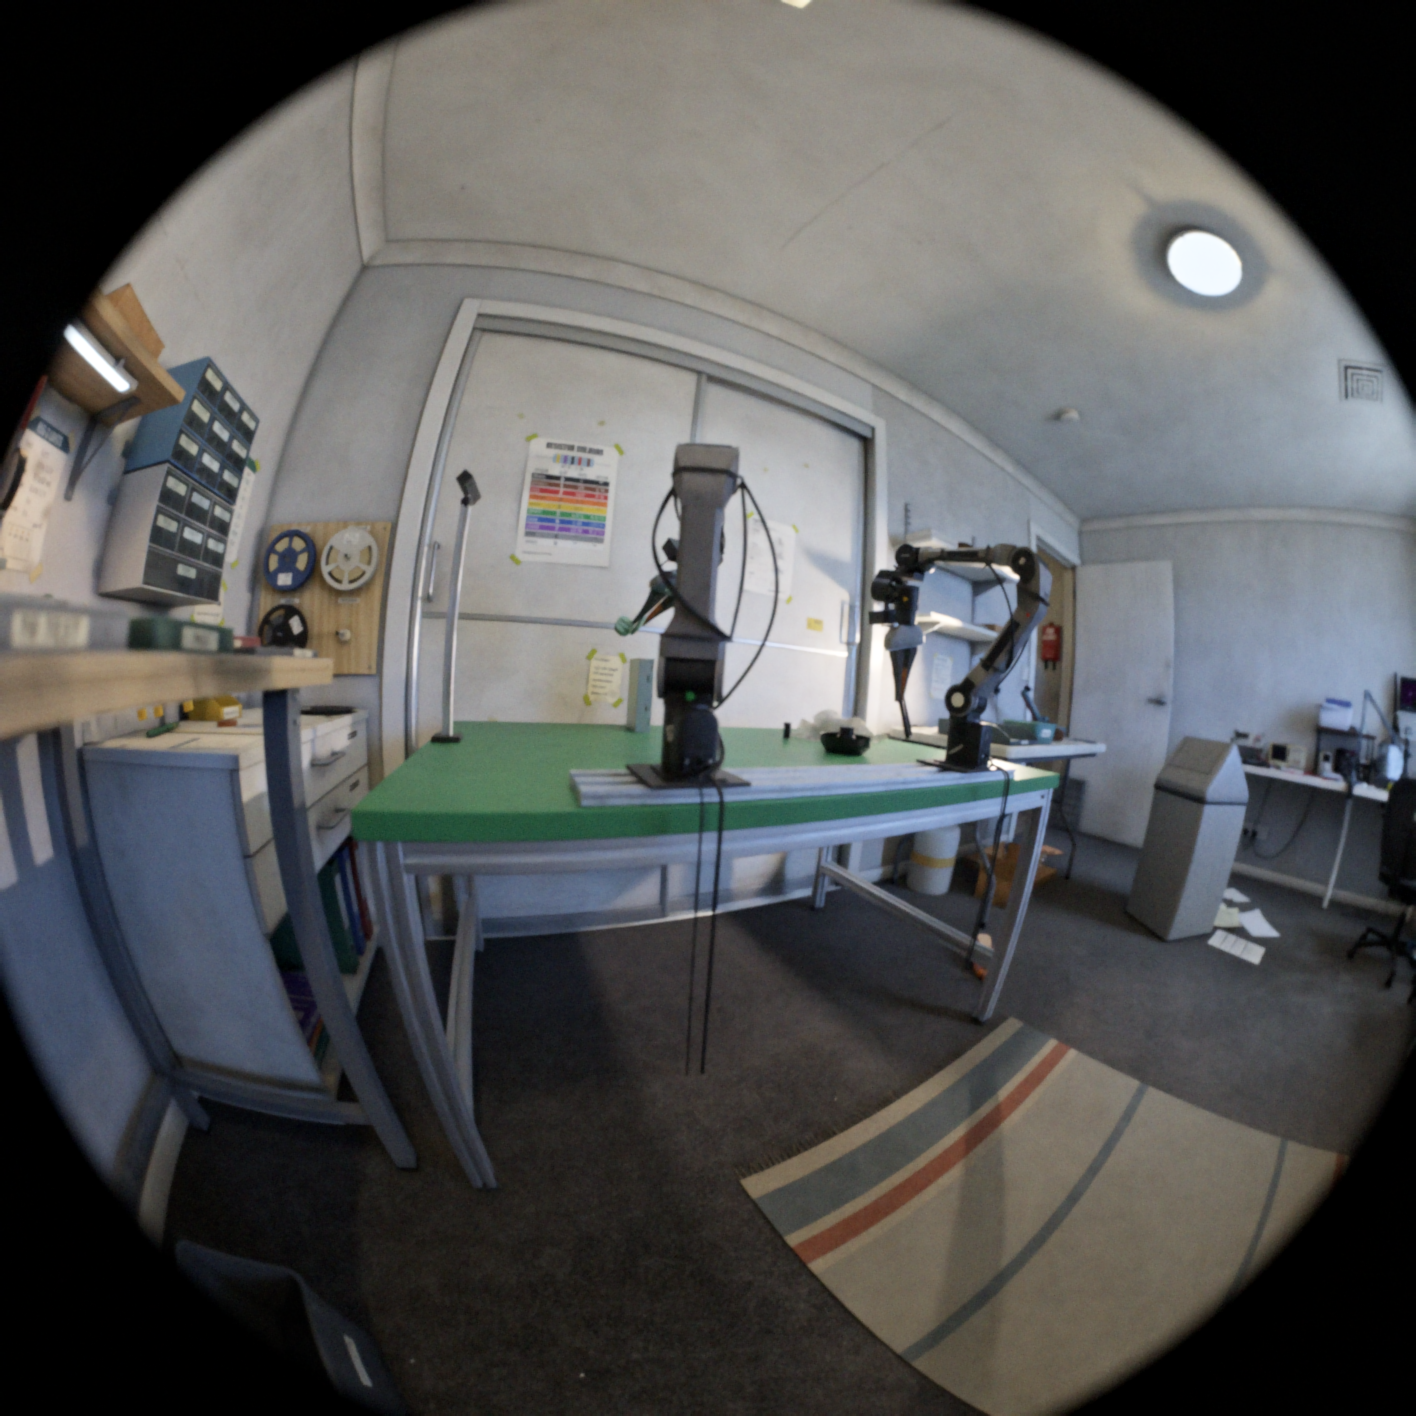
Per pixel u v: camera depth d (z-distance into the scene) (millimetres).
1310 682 1227
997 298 1034
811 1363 195
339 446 928
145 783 324
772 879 1884
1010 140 312
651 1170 603
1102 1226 285
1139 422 1379
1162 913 1267
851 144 524
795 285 1234
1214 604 1888
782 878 1907
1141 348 912
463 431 1123
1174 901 1211
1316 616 1127
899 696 1023
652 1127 714
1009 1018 1013
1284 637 1397
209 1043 353
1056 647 3120
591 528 1355
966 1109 716
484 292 1005
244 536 760
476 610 1240
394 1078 667
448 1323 175
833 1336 244
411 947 421
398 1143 451
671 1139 687
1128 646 2480
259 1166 267
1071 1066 761
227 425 423
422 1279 240
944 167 520
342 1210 296
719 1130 720
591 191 749
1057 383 1399
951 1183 526
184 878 365
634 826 511
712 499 508
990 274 925
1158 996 917
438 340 988
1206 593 1935
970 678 784
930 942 1499
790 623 1769
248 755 444
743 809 568
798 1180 587
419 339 956
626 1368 180
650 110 431
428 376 1008
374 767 1131
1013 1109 681
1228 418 934
